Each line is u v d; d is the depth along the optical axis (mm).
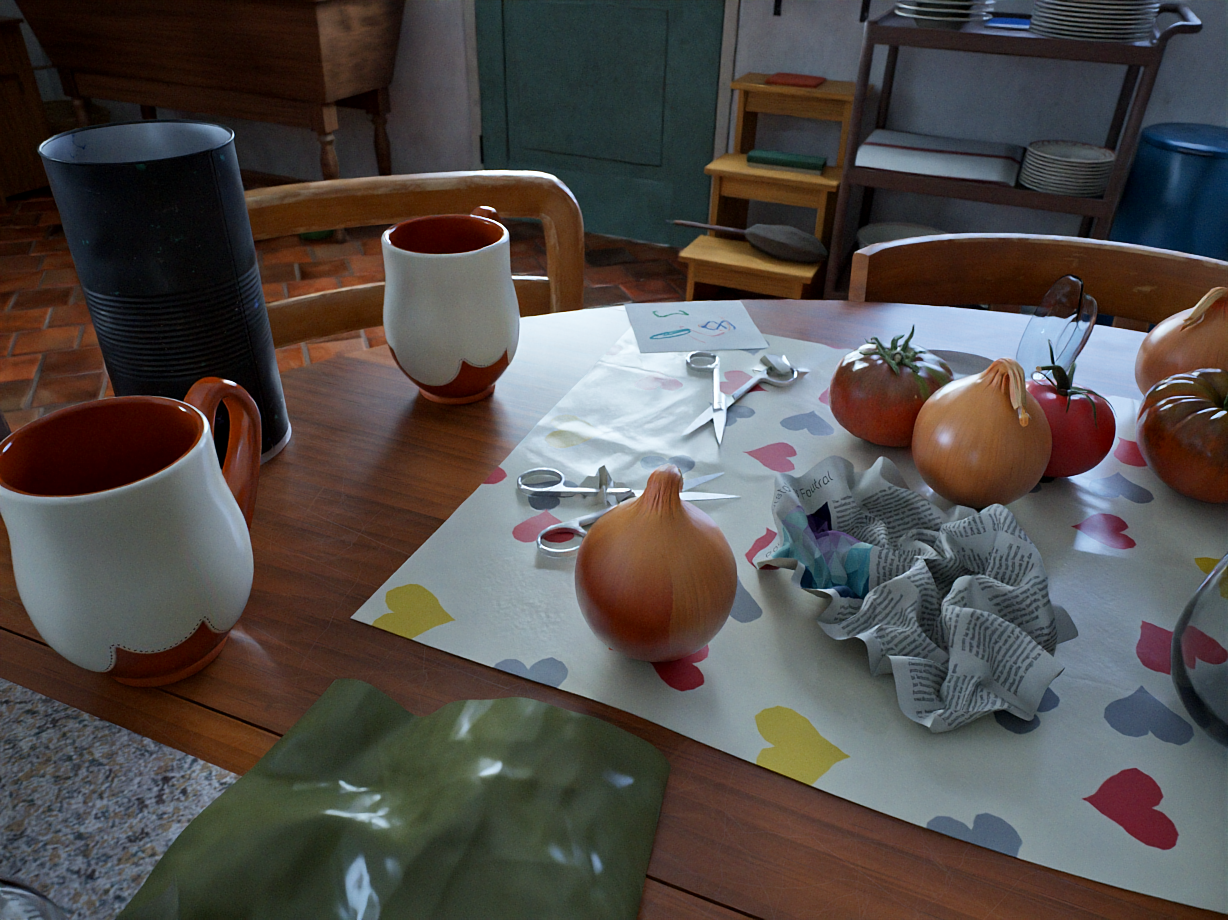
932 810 383
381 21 2952
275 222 927
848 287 2570
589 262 3063
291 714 421
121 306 515
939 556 500
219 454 574
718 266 2522
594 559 419
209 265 520
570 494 569
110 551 372
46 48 3224
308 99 2891
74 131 528
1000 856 367
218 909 327
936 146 2458
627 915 331
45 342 2455
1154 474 606
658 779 382
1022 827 377
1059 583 510
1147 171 2265
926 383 594
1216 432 540
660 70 2898
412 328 619
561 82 3052
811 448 626
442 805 345
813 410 671
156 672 415
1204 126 2310
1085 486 594
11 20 3257
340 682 420
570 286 1035
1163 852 369
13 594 486
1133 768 404
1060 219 2629
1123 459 622
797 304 841
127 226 490
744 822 378
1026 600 442
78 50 3166
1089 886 356
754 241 2531
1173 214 2241
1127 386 716
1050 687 443
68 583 375
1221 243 2252
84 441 425
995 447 520
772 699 434
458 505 563
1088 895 353
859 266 874
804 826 377
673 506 414
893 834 374
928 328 802
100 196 481
